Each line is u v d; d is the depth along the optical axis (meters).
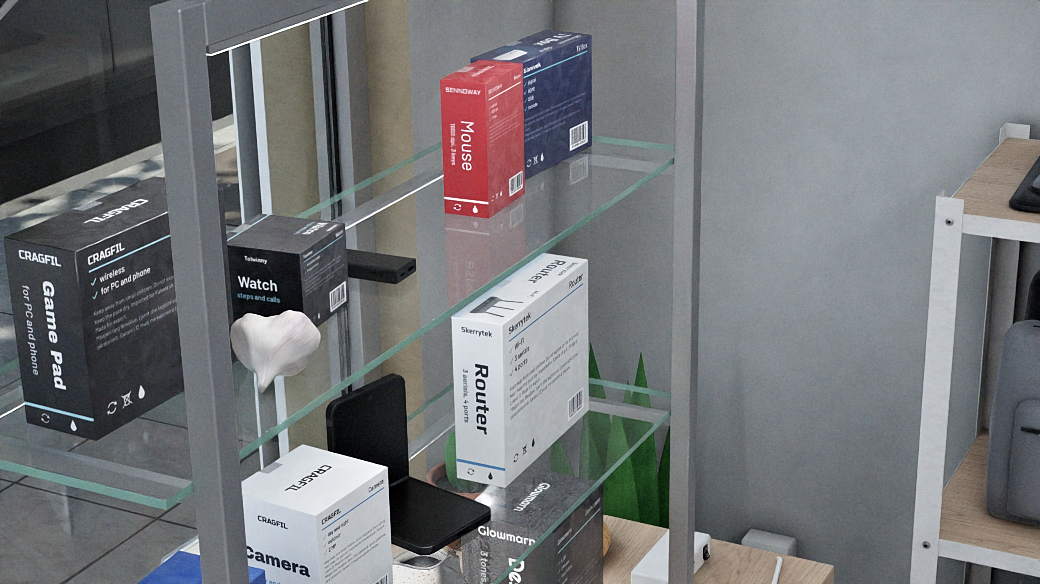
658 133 2.820
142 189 1.400
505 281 1.965
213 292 1.195
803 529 2.934
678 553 2.149
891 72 2.612
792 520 2.938
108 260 1.297
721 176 2.794
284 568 1.606
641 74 2.800
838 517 2.896
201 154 1.160
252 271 1.500
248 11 1.183
